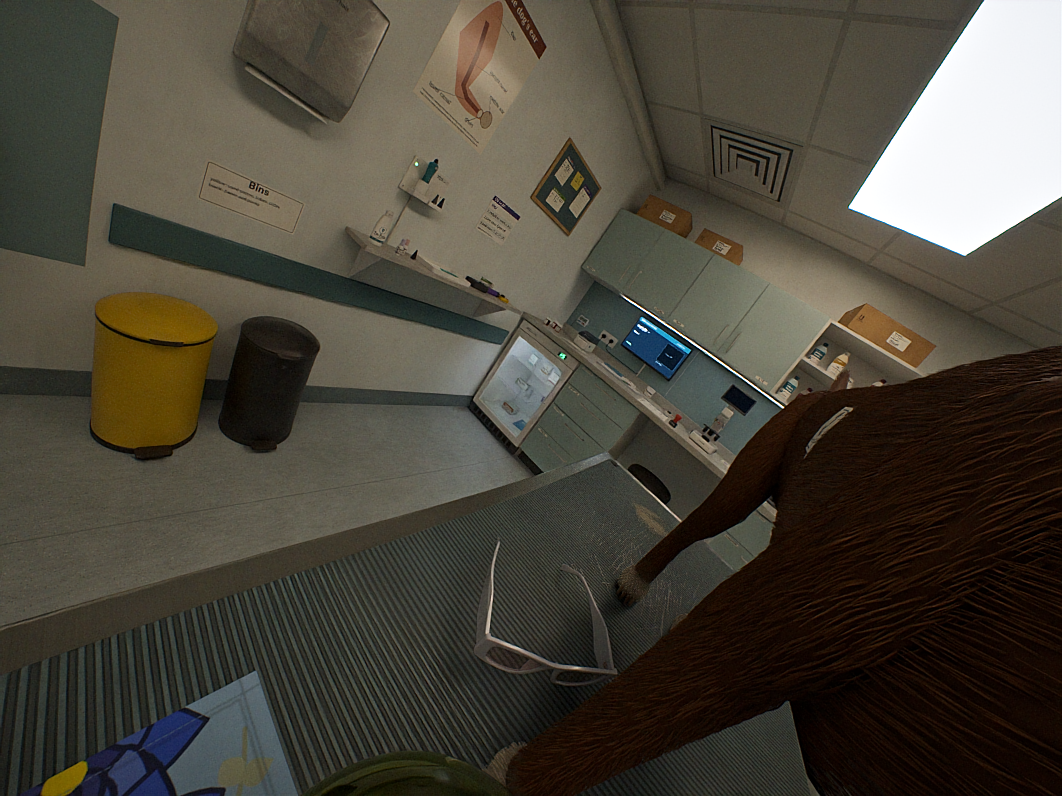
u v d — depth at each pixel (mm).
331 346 1495
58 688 118
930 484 78
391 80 962
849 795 67
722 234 2203
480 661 254
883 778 60
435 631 256
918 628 66
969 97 752
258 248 1027
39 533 605
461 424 2380
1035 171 781
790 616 96
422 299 1705
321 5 668
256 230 989
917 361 1425
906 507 81
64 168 618
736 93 1312
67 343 800
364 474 1439
